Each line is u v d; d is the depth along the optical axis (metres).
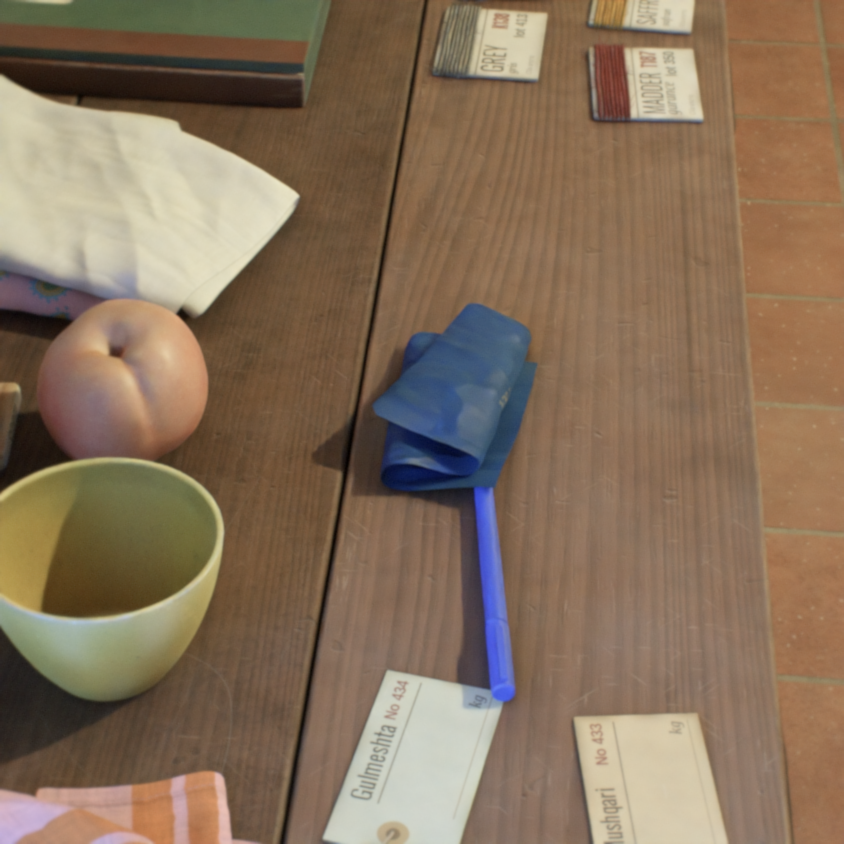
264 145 1.213
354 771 0.825
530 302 1.090
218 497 0.960
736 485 0.973
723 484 0.974
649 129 1.235
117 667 0.819
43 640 0.805
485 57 1.296
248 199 1.130
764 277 2.535
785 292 2.510
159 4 1.289
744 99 2.884
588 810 0.813
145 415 0.929
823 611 2.066
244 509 0.953
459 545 0.936
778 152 2.772
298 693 0.861
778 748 0.842
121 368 0.926
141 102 1.250
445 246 1.131
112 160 1.137
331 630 0.891
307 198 1.168
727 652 0.885
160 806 0.807
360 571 0.921
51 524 0.874
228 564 0.923
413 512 0.954
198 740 0.840
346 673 0.871
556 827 0.807
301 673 0.870
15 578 0.862
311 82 1.273
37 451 0.985
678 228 1.149
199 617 0.834
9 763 0.829
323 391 1.026
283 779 0.824
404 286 1.100
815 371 2.384
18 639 0.817
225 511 0.952
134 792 0.815
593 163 1.203
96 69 1.243
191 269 1.063
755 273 2.541
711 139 1.226
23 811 0.764
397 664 0.875
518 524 0.948
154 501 0.875
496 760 0.833
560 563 0.928
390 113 1.245
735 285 1.106
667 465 0.984
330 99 1.257
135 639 0.806
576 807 0.815
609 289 1.101
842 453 2.265
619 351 1.057
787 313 2.475
